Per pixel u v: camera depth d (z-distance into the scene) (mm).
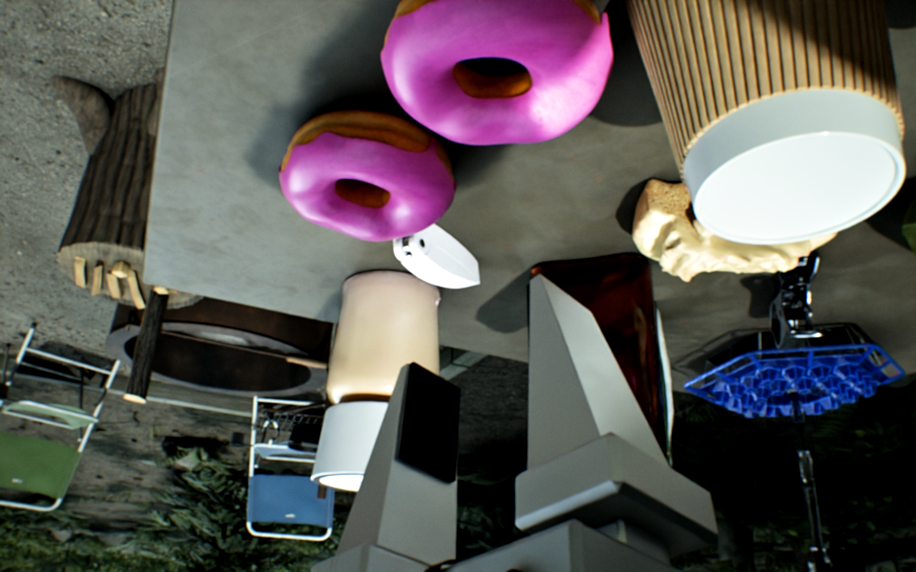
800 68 208
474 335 672
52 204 2315
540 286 170
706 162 227
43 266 2784
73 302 3136
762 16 219
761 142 209
